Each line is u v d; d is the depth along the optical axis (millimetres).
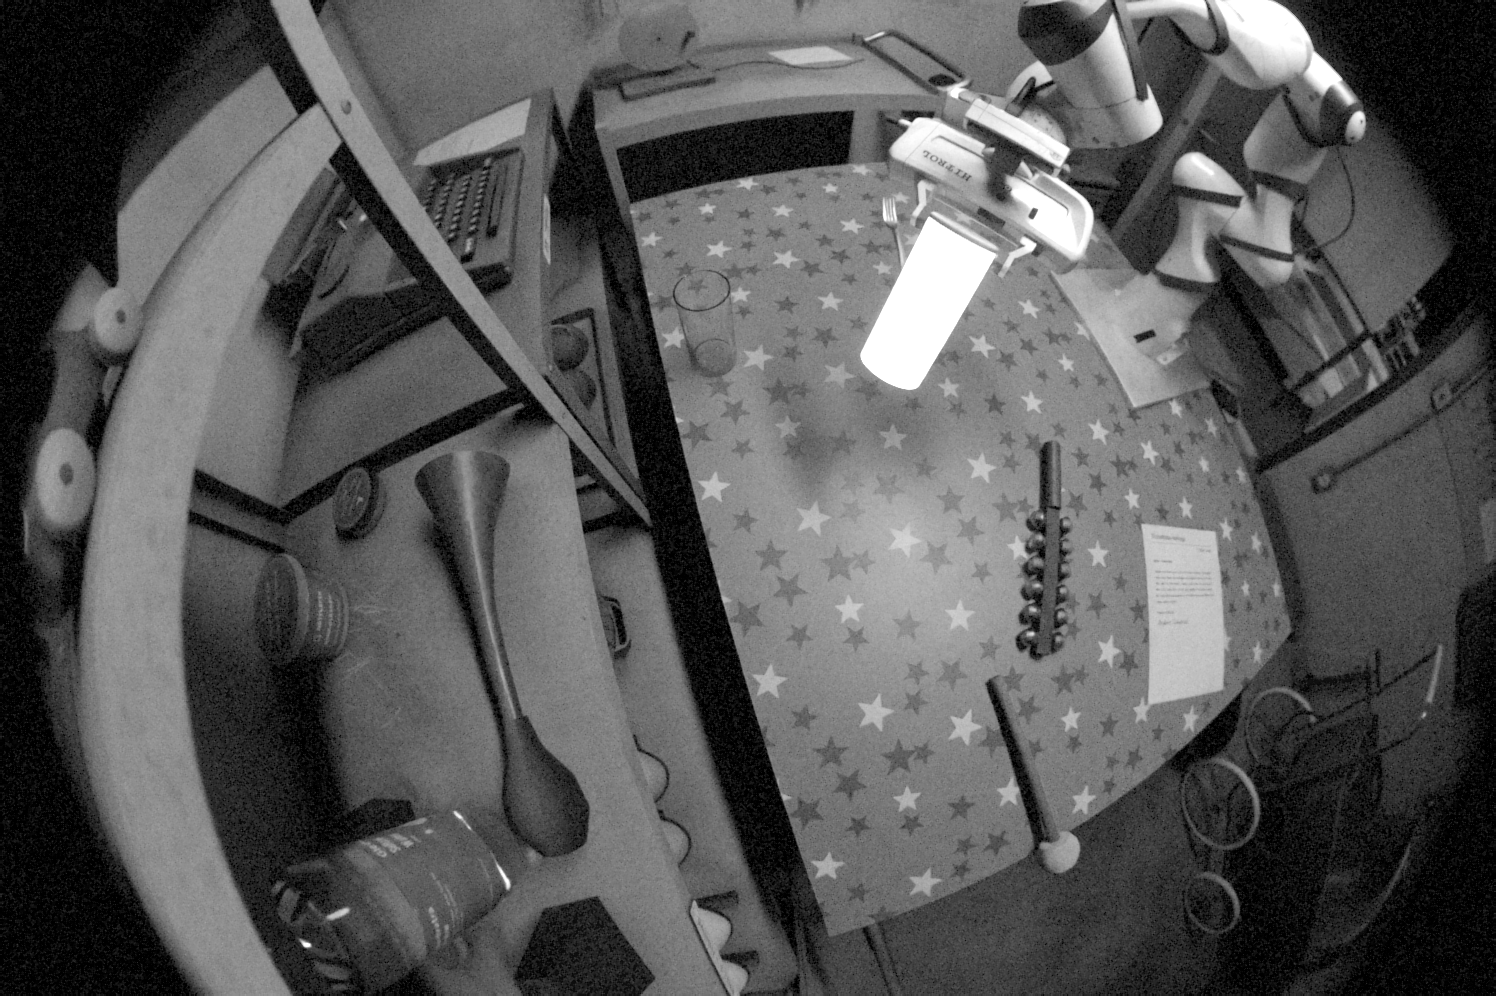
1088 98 228
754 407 631
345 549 374
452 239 402
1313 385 1561
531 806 256
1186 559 559
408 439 398
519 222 477
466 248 402
